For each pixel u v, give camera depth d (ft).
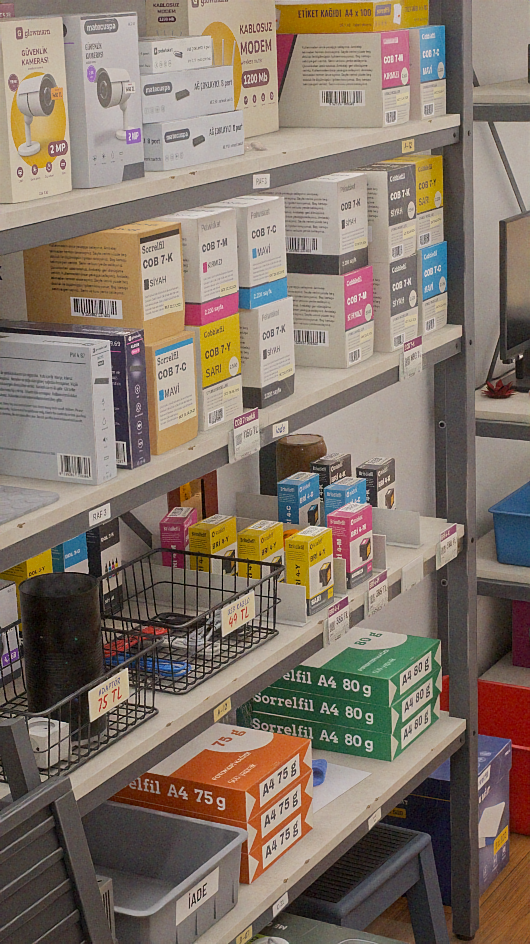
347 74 9.665
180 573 9.642
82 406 7.542
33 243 7.024
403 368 9.931
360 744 10.693
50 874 6.827
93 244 7.918
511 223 13.378
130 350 7.715
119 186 7.529
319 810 10.058
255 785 9.234
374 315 9.920
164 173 7.933
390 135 9.562
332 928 9.437
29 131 7.138
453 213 10.454
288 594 9.349
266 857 9.404
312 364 9.662
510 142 14.636
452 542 10.710
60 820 6.866
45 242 7.089
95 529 9.400
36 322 8.013
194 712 8.375
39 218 7.031
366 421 12.863
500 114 12.902
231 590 9.512
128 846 9.361
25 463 7.748
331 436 12.424
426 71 10.015
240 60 9.263
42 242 7.073
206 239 8.269
